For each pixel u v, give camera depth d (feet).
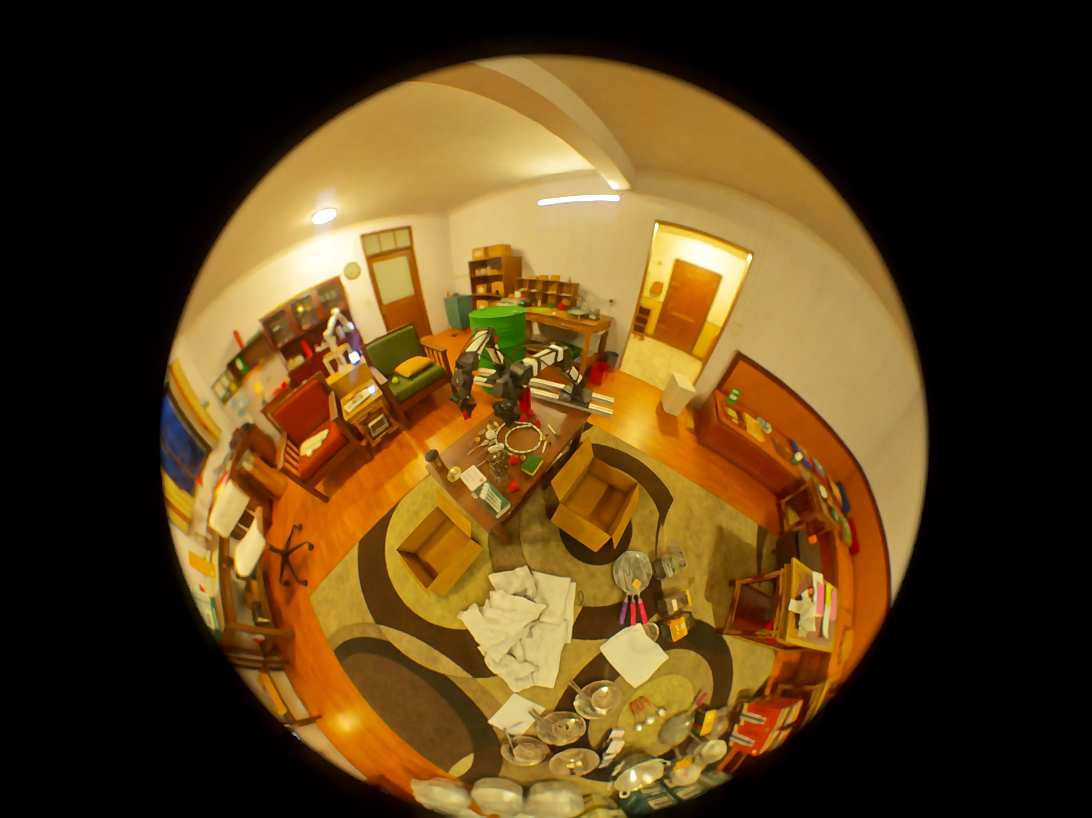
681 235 6.703
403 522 3.626
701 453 5.486
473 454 2.907
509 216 5.734
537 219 5.419
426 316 10.671
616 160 1.598
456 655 1.998
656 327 12.765
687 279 8.755
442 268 9.258
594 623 2.594
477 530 3.757
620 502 4.317
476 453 2.923
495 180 3.576
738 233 2.012
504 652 2.005
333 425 3.722
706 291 8.412
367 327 7.631
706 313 9.440
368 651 1.492
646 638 2.096
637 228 4.008
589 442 4.086
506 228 6.328
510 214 5.629
